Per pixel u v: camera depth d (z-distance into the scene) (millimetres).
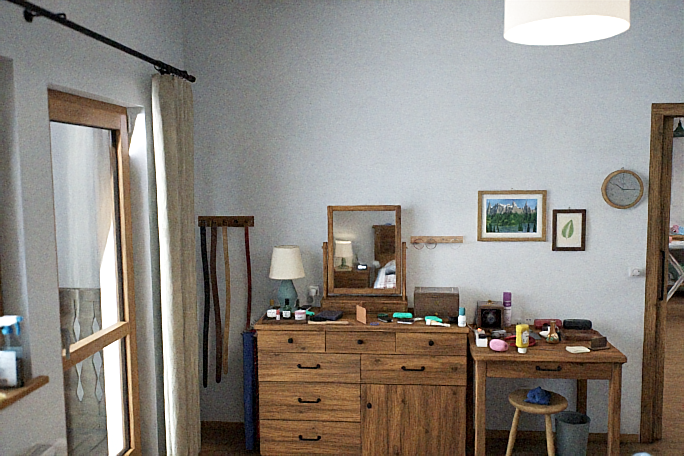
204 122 3883
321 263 3892
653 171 3628
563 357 3121
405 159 3779
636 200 3630
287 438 3497
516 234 3747
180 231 3253
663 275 3689
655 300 3696
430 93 3728
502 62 3669
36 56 2320
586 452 3668
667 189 3681
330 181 3838
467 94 3707
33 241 2299
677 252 8570
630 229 3686
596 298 3743
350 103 3781
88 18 2702
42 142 2357
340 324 3426
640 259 3696
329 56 3767
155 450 3455
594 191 3686
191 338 3454
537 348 3258
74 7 2587
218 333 3961
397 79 3739
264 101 3833
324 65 3775
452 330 3334
